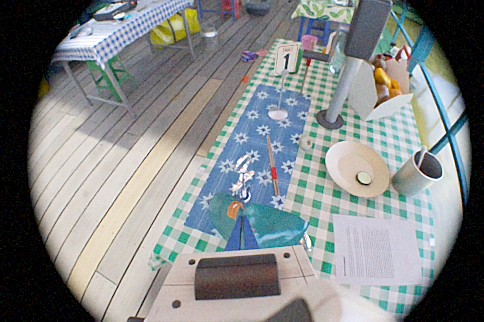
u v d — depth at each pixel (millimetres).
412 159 466
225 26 2988
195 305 117
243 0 3884
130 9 1555
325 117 696
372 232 473
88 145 1590
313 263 438
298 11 1627
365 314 53
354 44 454
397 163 597
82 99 1976
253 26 2984
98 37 1219
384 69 668
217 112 1808
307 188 549
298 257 158
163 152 1544
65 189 1340
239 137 656
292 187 551
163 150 1555
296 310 61
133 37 1416
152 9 1502
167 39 2555
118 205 1282
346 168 580
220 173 576
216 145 638
